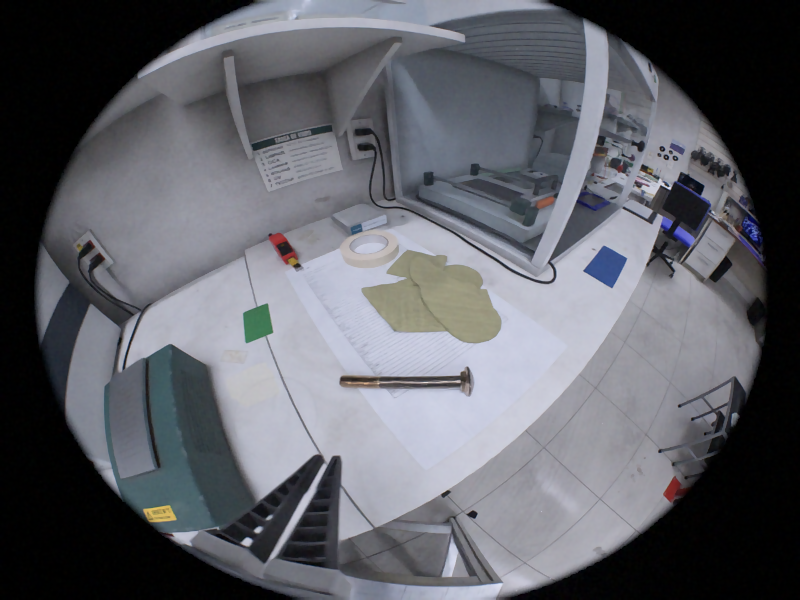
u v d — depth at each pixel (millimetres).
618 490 484
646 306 1206
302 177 506
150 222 343
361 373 292
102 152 157
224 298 414
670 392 746
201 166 348
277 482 186
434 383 253
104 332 276
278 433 233
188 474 117
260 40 103
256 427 237
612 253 445
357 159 545
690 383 727
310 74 324
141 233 341
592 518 423
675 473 384
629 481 495
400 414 251
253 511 55
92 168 158
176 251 429
